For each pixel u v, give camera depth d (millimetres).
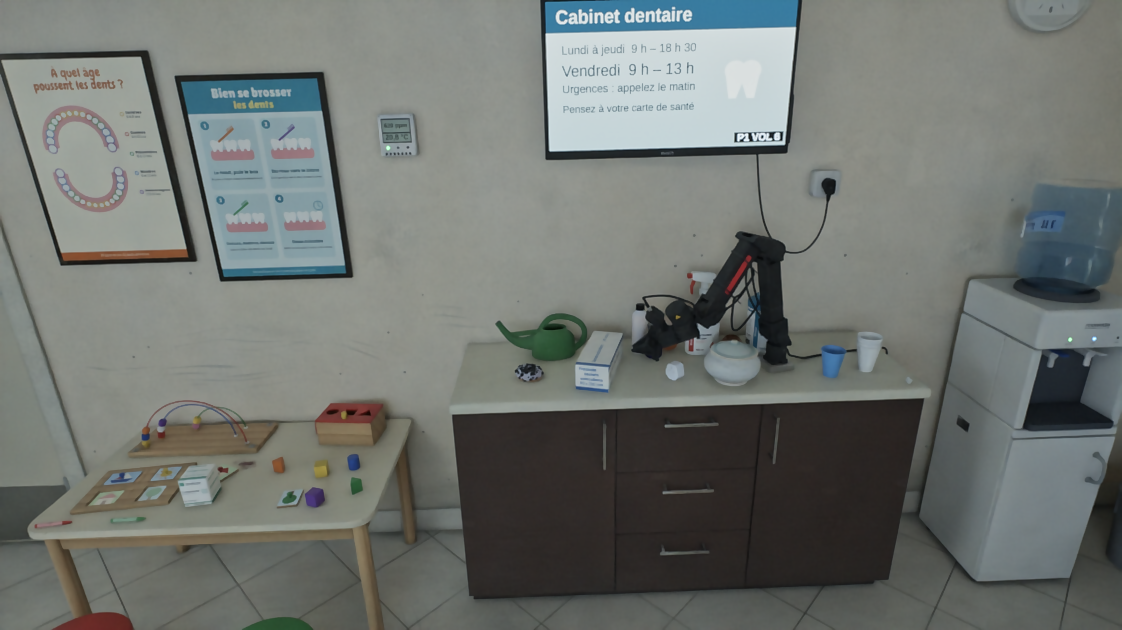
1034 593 1980
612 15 1694
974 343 1974
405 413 2180
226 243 1945
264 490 1792
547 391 1741
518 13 1756
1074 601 1945
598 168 1908
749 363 1703
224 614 1985
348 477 1842
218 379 2119
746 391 1710
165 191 1886
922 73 1836
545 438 1740
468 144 1874
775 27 1714
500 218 1953
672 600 1992
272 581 2116
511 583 1913
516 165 1899
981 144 1911
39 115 1804
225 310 2035
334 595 2049
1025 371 1764
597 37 1712
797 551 1898
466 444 1741
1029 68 1839
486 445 1743
